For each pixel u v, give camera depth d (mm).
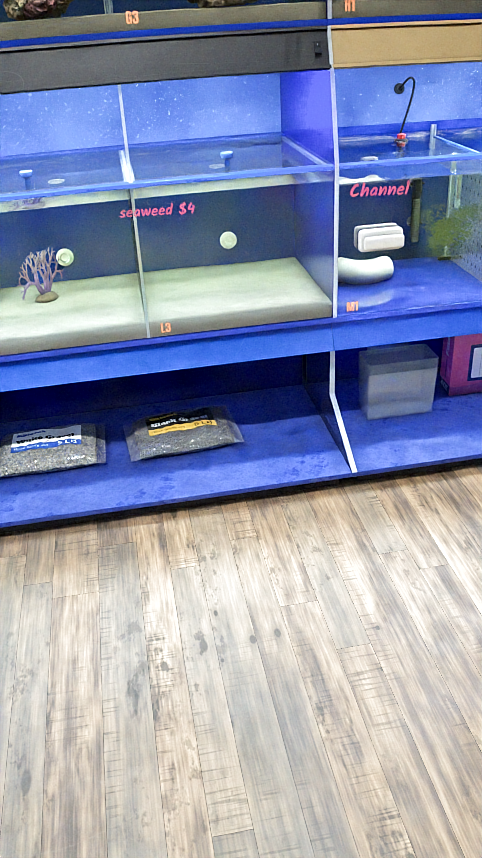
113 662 1262
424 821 986
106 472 1688
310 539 1520
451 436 1747
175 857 962
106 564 1484
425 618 1313
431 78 1858
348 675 1212
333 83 1408
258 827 993
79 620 1352
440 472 1703
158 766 1087
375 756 1079
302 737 1114
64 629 1334
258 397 1963
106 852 971
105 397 1928
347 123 1880
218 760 1087
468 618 1307
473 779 1036
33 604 1394
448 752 1077
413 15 1390
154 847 975
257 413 1889
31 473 1686
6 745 1124
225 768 1075
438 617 1313
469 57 1418
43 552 1526
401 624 1304
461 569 1418
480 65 1862
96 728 1146
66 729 1146
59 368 1571
